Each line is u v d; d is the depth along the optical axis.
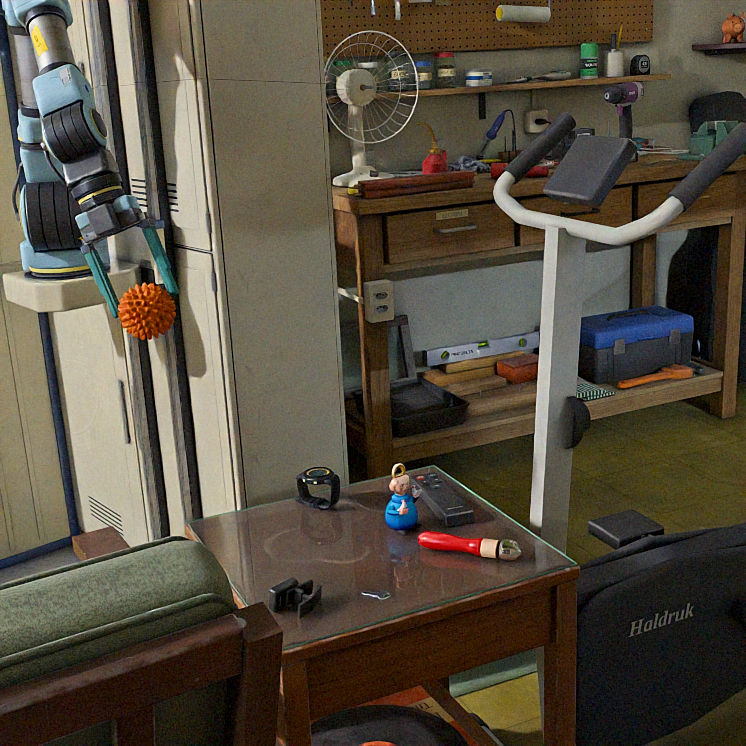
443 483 1.657
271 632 0.884
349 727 1.729
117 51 1.831
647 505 2.937
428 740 1.686
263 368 1.848
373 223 2.819
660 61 3.700
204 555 0.917
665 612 1.744
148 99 1.751
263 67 1.727
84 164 1.420
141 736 0.882
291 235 1.831
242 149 1.732
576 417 1.572
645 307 3.662
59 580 0.869
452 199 2.870
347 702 1.331
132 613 0.853
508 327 3.706
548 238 1.529
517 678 2.170
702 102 3.726
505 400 3.228
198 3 1.631
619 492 3.029
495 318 3.673
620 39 3.541
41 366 2.364
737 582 1.802
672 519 2.844
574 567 1.422
